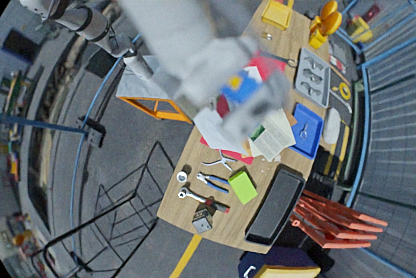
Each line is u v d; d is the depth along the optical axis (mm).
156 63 688
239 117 107
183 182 554
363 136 1383
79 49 1946
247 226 535
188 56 109
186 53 105
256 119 110
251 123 110
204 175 556
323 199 808
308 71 578
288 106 65
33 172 1606
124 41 371
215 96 207
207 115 366
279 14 642
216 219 539
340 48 1560
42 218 1329
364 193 1043
